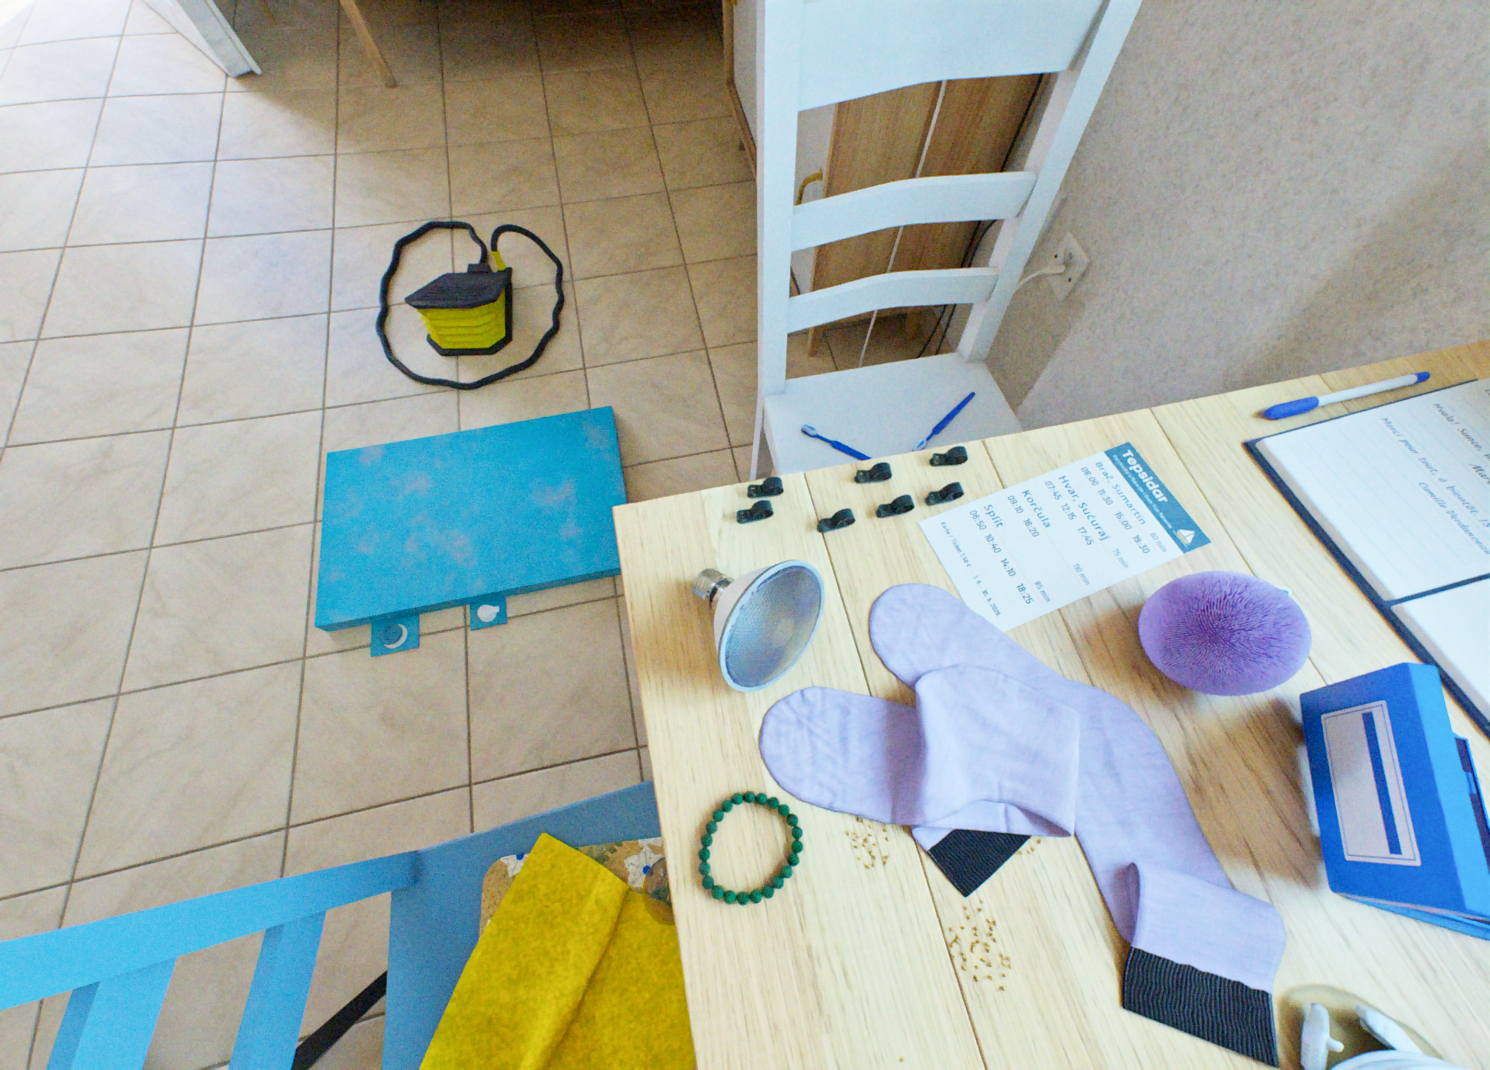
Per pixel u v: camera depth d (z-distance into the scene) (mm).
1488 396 469
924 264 1216
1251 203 680
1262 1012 314
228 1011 916
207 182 1656
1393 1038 304
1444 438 453
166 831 1012
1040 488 443
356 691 1109
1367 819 315
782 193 597
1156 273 808
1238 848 347
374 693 1108
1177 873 331
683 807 349
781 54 502
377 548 1186
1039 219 691
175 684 1112
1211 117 708
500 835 603
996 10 531
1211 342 750
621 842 598
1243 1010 314
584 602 1192
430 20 1995
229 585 1190
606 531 1211
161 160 1682
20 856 997
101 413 1347
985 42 551
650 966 554
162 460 1302
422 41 1949
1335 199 607
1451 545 417
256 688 1108
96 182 1638
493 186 1691
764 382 812
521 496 1240
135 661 1126
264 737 1073
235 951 946
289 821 1021
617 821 610
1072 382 1005
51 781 1042
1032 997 315
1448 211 533
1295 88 626
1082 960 322
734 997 312
